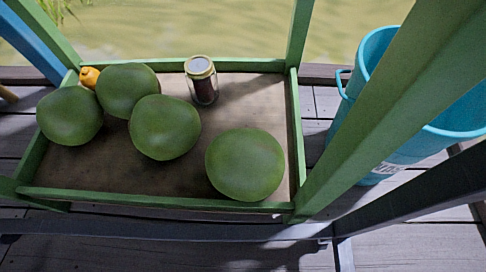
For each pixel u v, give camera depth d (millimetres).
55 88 950
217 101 695
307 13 543
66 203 687
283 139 634
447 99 142
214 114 674
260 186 454
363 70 439
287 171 591
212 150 468
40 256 635
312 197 368
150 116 492
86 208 705
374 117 179
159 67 741
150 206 551
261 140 473
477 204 677
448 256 625
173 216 697
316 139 816
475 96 473
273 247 654
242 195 466
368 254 636
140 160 608
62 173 590
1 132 843
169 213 701
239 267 629
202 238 474
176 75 748
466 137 371
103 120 670
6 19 644
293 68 696
